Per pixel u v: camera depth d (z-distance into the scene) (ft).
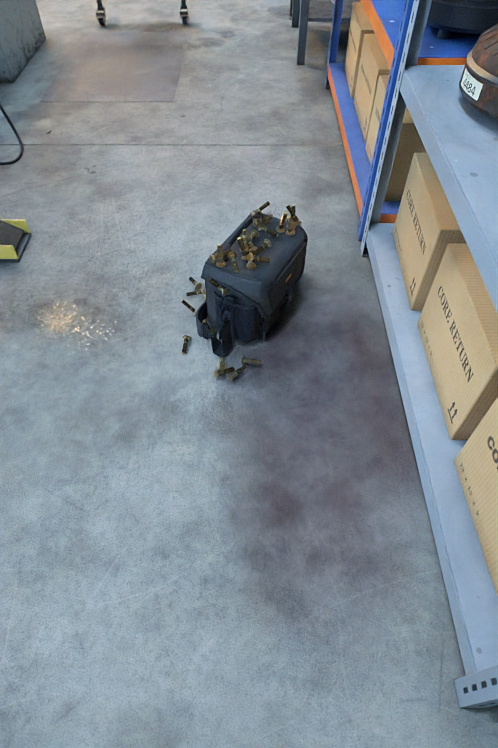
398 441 3.620
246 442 3.626
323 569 3.056
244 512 3.289
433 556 3.104
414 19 3.374
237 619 2.880
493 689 2.233
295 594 2.965
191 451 3.581
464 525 2.894
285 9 9.891
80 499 3.351
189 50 8.516
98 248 5.073
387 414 3.769
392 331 3.894
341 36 8.919
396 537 3.180
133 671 2.718
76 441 3.637
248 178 5.909
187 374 4.029
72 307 4.527
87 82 7.610
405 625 2.857
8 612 2.908
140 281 4.750
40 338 4.286
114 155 6.264
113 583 3.009
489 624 2.563
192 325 4.378
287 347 4.202
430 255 3.582
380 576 3.029
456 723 2.567
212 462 3.524
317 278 4.768
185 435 3.666
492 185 2.646
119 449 3.593
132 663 2.742
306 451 3.570
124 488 3.401
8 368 4.076
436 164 2.978
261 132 6.636
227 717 2.586
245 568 3.062
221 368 4.044
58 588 2.992
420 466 3.234
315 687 2.668
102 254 5.011
